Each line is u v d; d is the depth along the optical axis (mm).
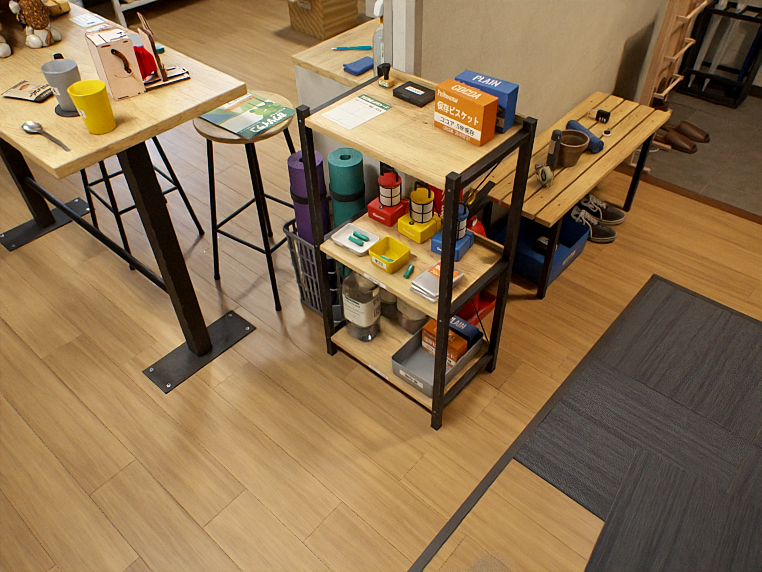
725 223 2588
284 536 1663
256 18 4349
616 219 2571
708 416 1903
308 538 1658
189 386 2032
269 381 2039
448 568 1594
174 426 1922
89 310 2297
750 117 3206
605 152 2239
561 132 2049
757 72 3291
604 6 2301
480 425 1900
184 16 4395
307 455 1837
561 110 2438
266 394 2002
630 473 1764
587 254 2466
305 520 1693
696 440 1844
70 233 2632
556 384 2007
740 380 1999
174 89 1503
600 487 1741
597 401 1949
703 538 1629
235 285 2378
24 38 1737
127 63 1427
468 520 1684
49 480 1801
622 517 1672
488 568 1592
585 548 1625
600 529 1661
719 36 3319
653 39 2862
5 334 2219
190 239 2588
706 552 1604
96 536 1678
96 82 1335
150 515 1716
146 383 2045
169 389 2018
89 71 1582
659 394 1965
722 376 2012
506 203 2028
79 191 2856
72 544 1664
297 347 2144
